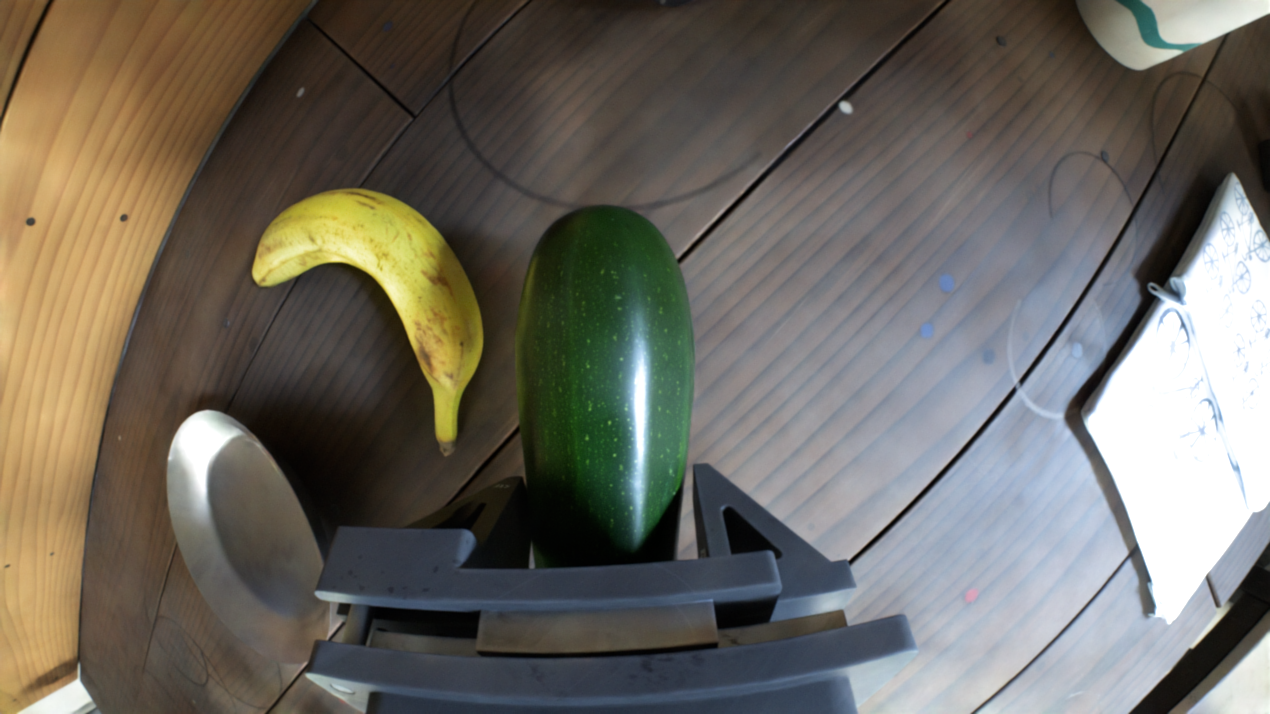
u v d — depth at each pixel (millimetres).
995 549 181
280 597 226
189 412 241
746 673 64
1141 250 157
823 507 191
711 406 195
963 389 179
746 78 181
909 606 189
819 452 190
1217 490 147
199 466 219
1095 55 150
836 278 184
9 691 237
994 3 158
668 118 187
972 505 182
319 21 207
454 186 202
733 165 185
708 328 192
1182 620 161
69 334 194
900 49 170
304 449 225
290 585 223
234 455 221
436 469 214
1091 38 149
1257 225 125
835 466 189
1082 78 154
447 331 181
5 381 156
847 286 183
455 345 184
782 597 98
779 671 63
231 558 230
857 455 188
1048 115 160
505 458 208
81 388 225
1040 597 178
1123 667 170
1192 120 141
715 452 196
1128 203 156
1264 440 133
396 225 177
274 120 215
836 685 63
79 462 253
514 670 66
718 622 83
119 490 270
